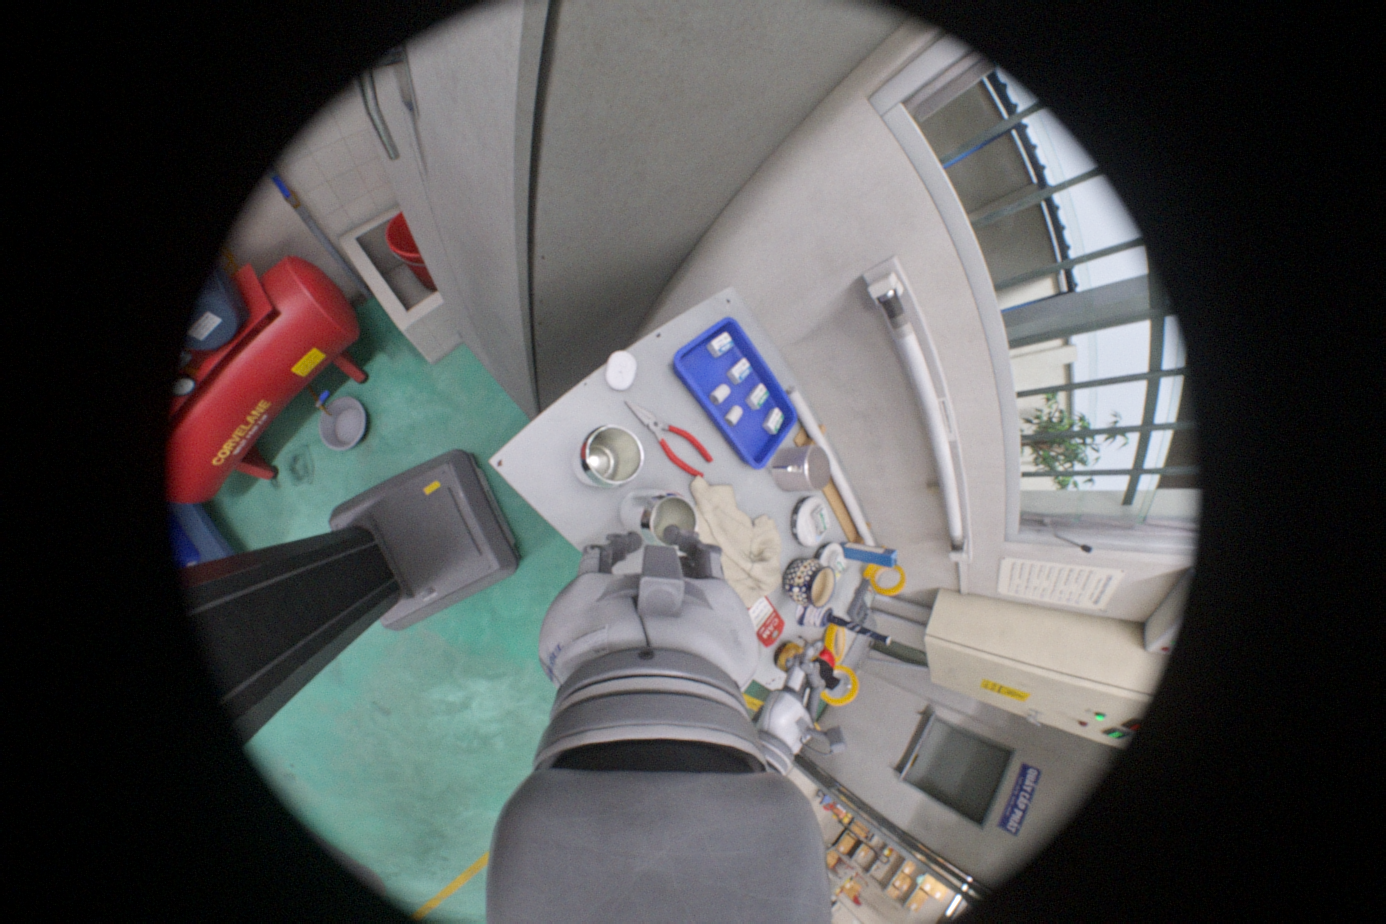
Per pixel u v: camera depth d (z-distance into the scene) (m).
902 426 0.452
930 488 0.464
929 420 0.340
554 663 0.076
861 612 0.634
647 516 0.273
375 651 0.653
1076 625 0.288
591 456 0.339
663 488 0.397
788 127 0.198
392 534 0.581
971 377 0.299
